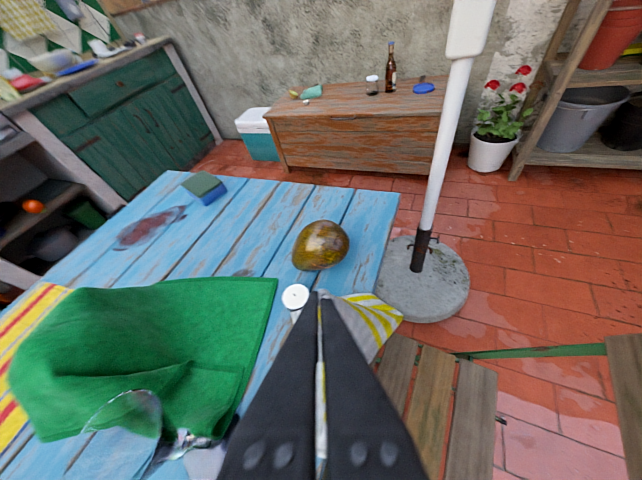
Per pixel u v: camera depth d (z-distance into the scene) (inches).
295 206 18.97
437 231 49.63
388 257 44.58
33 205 54.34
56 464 10.88
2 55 59.10
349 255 15.01
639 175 48.65
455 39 17.07
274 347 12.30
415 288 39.61
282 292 14.26
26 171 64.87
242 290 14.76
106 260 19.29
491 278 41.31
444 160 24.72
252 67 72.19
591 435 27.65
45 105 52.72
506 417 30.00
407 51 55.73
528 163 50.25
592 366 31.46
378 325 9.90
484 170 57.28
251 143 77.29
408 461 2.15
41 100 51.51
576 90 48.14
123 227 21.77
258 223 18.54
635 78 36.34
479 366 18.53
